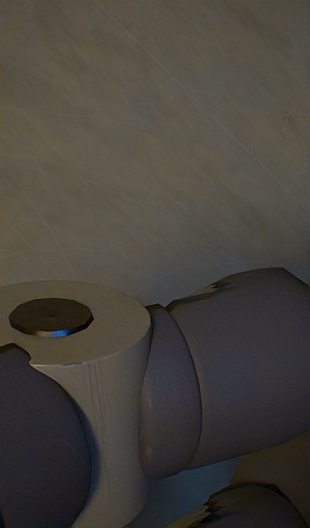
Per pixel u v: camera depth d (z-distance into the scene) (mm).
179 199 305
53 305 141
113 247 292
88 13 317
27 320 138
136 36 320
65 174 295
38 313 140
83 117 303
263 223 312
